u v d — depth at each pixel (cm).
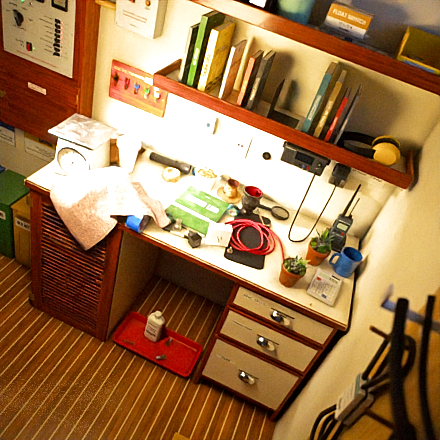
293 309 153.7
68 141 160.0
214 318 234.9
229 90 162.8
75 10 166.5
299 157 156.8
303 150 155.7
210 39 145.1
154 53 176.3
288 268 148.6
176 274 242.1
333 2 145.1
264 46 160.2
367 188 176.5
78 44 173.9
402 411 56.3
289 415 180.1
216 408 196.0
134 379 196.4
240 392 191.6
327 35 129.6
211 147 190.8
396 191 168.2
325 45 131.3
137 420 182.8
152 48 175.4
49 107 193.5
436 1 135.5
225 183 195.9
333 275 163.1
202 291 242.3
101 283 182.5
